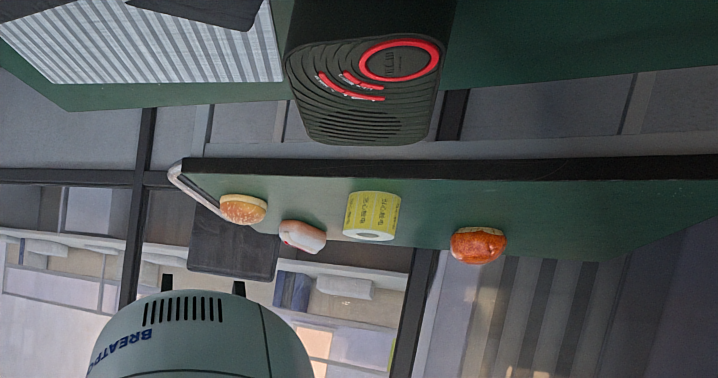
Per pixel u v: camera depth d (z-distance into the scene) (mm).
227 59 502
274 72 511
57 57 566
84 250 4066
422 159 757
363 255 2941
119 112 2135
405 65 322
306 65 348
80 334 7397
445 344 1567
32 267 4383
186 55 509
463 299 1536
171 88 598
